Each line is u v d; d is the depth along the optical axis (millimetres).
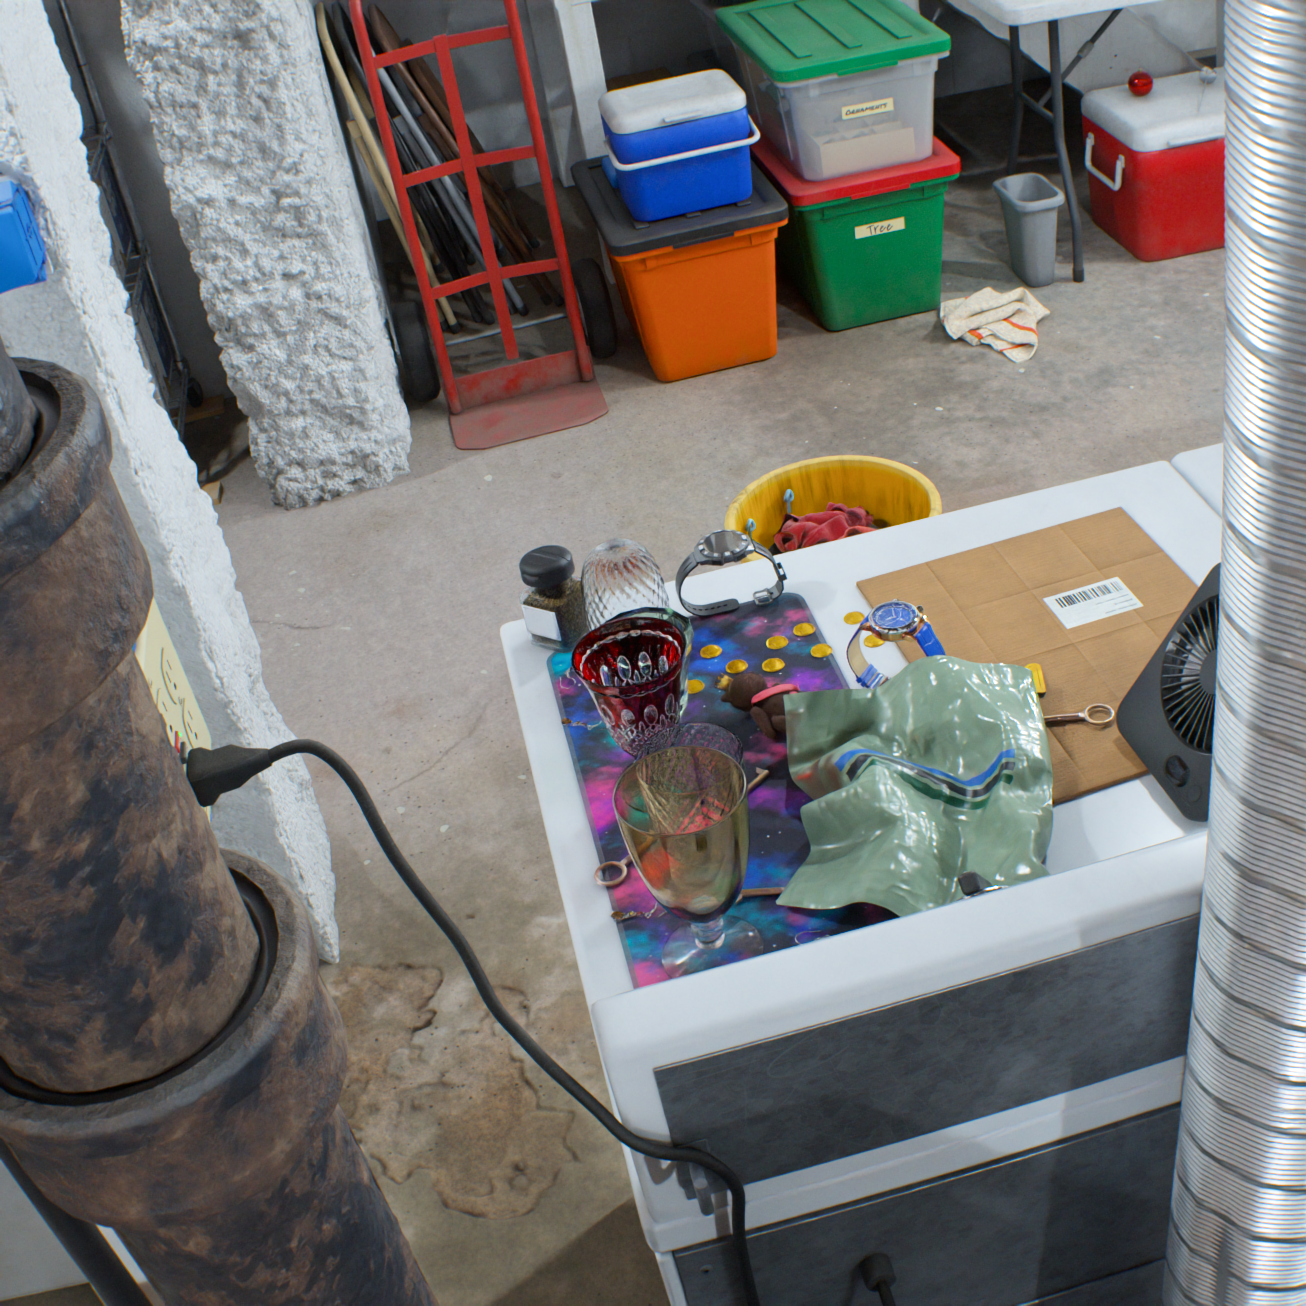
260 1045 599
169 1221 617
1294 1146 878
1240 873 790
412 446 3846
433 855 2713
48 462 474
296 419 3576
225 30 3091
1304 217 571
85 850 537
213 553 2359
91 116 3738
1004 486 3319
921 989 950
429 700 3052
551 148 5061
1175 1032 1027
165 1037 591
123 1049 582
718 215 3647
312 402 3565
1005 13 3523
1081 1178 1106
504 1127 2251
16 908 536
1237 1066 870
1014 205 3863
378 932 2589
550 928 2539
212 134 3214
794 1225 1064
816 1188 1045
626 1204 2113
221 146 3227
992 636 1452
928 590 1520
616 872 1294
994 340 3805
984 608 1486
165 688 943
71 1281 1993
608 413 3819
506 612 3239
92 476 490
